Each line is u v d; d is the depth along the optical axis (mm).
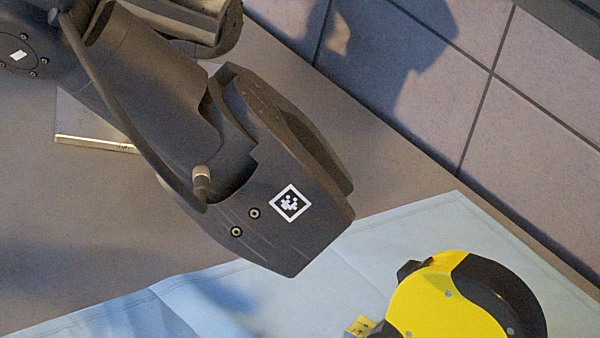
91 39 955
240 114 986
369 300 1193
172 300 1135
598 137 1273
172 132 976
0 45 941
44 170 1240
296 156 983
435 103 1403
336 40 1482
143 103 964
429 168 1378
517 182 1350
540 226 1341
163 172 897
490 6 1330
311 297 1180
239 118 986
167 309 1128
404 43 1416
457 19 1362
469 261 1080
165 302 1133
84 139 1276
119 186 1245
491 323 1062
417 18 1397
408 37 1411
